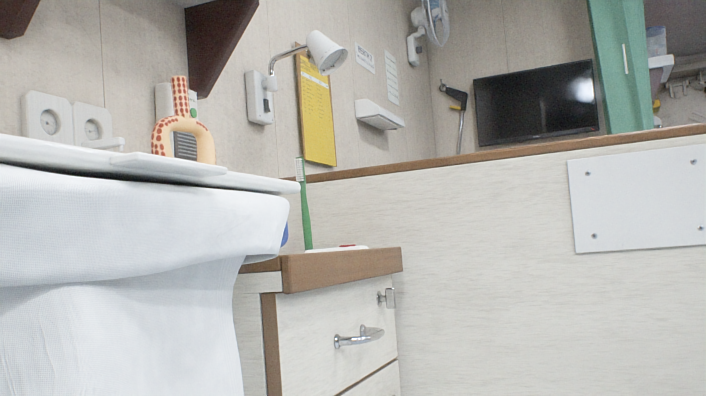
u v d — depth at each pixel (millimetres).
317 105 1825
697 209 934
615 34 2526
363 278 893
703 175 932
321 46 1416
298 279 703
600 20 2550
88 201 365
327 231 1168
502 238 1047
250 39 1526
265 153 1542
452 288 1076
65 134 947
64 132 945
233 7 1236
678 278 946
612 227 978
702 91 5206
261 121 1489
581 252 994
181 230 450
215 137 1343
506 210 1045
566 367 1003
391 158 2500
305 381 743
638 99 2438
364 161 2202
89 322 377
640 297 965
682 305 943
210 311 558
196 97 1229
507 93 3035
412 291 1103
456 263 1075
